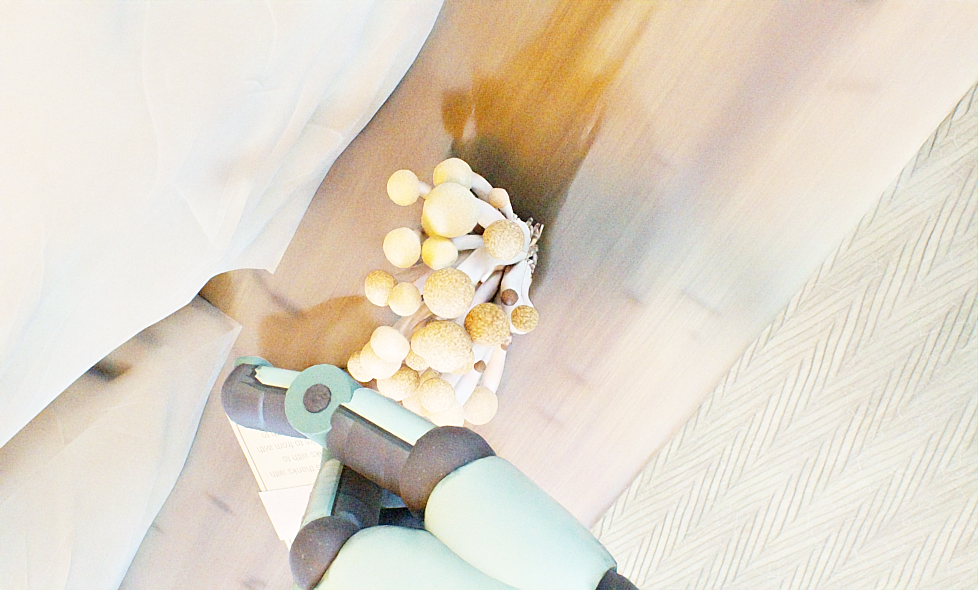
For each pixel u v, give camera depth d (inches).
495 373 18.45
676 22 16.14
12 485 16.63
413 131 18.25
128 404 19.12
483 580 7.50
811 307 49.32
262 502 22.56
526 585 7.43
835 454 51.69
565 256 18.21
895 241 46.97
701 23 16.03
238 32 11.44
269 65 12.54
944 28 14.99
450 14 17.24
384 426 8.52
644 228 17.55
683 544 56.40
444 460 8.21
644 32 16.34
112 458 19.07
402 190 15.72
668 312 17.98
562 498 20.08
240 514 22.90
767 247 16.99
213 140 12.66
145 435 19.84
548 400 19.38
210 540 23.49
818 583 54.66
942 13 14.92
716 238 17.21
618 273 18.01
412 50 16.71
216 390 21.81
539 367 19.18
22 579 17.73
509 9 16.89
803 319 49.66
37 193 10.73
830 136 16.04
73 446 17.93
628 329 18.34
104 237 12.15
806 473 52.56
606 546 58.04
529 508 7.78
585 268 18.17
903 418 49.90
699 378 18.25
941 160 45.10
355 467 8.66
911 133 15.65
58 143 10.46
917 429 49.88
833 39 15.51
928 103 15.43
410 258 15.61
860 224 47.19
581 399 19.15
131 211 12.13
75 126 10.43
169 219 13.49
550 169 17.70
